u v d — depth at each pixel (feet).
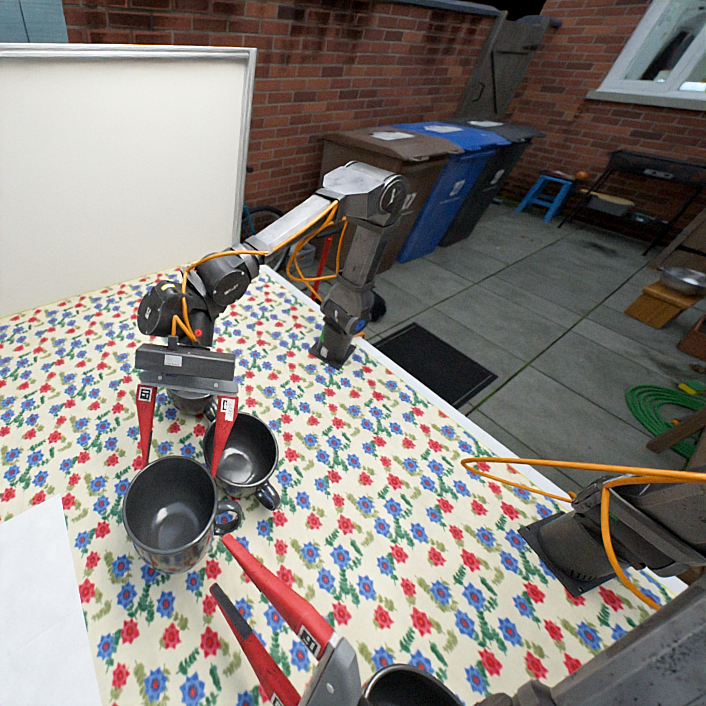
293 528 1.511
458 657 1.179
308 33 6.550
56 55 1.907
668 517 1.004
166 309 1.296
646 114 9.688
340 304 2.106
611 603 1.299
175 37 5.422
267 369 2.281
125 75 2.207
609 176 10.699
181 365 1.253
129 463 1.739
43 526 1.492
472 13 8.492
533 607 1.292
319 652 0.815
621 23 9.614
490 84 10.335
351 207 1.463
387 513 1.567
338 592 1.328
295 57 6.696
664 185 9.759
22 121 2.043
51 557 1.399
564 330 6.933
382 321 7.087
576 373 5.975
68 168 2.332
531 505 1.600
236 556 1.036
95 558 1.402
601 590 1.333
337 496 1.626
